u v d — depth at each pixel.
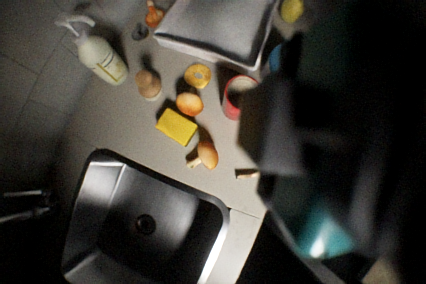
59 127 0.337
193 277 0.356
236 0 0.440
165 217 0.486
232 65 0.374
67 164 0.347
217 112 0.378
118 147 0.359
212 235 0.372
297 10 0.364
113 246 0.462
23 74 0.206
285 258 1.129
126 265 0.452
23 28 0.170
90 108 0.373
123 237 0.469
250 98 0.059
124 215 0.483
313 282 1.083
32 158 0.278
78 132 0.362
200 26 0.417
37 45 0.210
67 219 0.322
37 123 0.271
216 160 0.315
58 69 0.279
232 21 0.423
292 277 1.097
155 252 0.465
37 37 0.203
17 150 0.235
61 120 0.337
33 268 0.287
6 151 0.210
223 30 0.416
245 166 0.359
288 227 0.052
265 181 0.081
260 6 0.439
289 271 1.108
